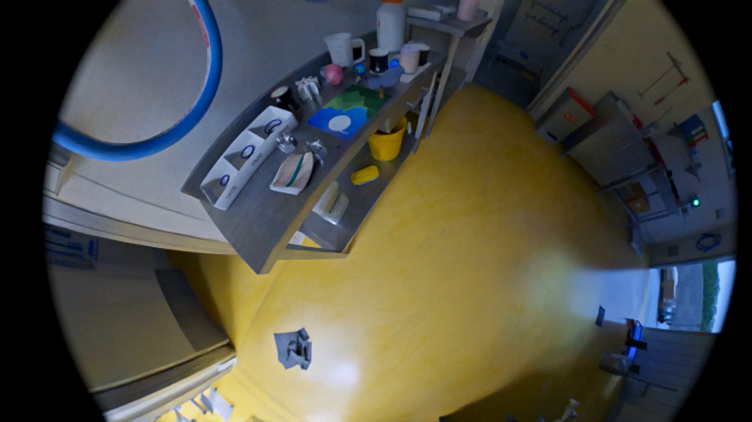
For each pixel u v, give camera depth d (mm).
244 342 826
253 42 236
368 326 925
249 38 219
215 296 905
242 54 237
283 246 310
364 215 907
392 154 961
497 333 906
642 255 1038
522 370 800
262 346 834
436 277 1023
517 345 869
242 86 300
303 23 301
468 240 1098
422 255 1063
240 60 244
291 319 913
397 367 846
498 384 780
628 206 983
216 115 283
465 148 1338
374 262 1044
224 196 279
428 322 938
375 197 940
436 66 499
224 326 842
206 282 929
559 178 1307
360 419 707
